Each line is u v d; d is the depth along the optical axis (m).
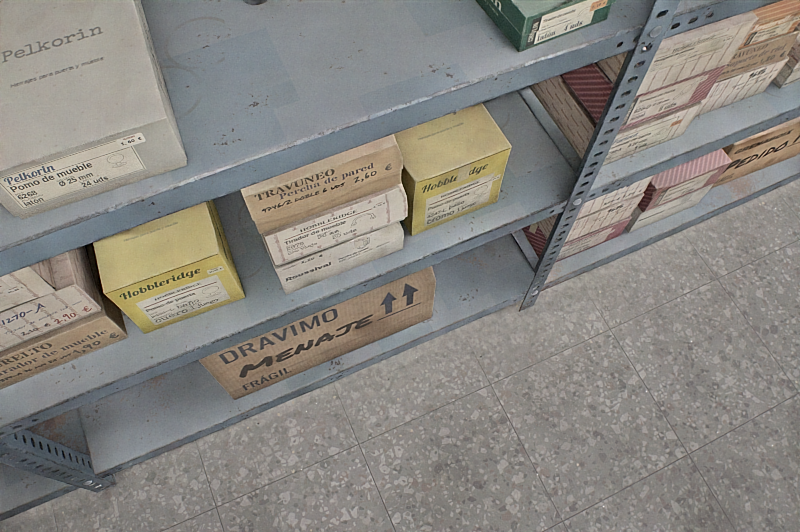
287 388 1.192
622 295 1.398
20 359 0.784
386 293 1.057
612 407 1.281
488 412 1.275
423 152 0.843
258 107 0.606
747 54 0.940
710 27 0.800
